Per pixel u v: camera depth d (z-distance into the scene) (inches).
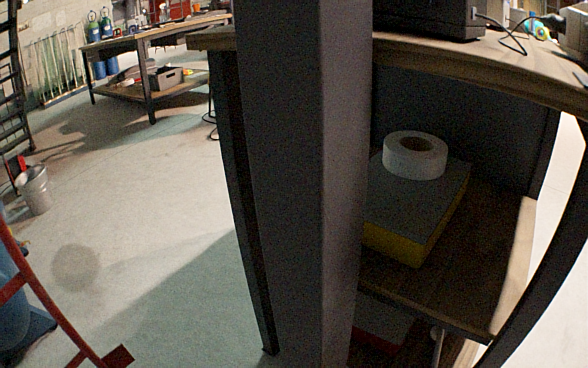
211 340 39.93
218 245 56.05
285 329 20.36
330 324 18.28
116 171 81.25
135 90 122.19
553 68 10.00
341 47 10.58
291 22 9.74
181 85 118.09
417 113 35.77
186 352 38.07
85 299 44.38
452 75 10.97
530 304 13.32
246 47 11.41
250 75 11.96
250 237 27.43
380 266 24.13
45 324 36.49
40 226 61.00
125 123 114.03
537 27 30.11
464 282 21.85
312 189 12.75
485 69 9.99
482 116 30.80
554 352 31.02
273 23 10.17
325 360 20.26
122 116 122.20
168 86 116.12
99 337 38.48
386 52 12.23
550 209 58.05
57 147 102.58
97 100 154.86
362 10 10.90
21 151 106.01
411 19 13.01
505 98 28.13
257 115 12.74
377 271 23.73
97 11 192.30
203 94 134.91
